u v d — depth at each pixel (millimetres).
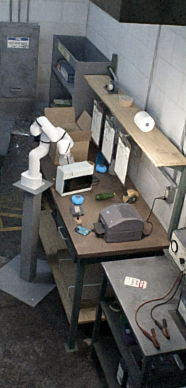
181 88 3156
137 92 3817
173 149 3124
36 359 3483
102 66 4245
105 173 4054
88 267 3919
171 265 3181
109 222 3205
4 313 3821
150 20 1261
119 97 3679
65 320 3833
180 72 3157
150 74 3502
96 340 3446
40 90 5124
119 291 2912
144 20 1256
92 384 3359
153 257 3231
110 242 3233
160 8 1252
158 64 3445
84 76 4180
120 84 4145
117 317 3146
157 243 3301
